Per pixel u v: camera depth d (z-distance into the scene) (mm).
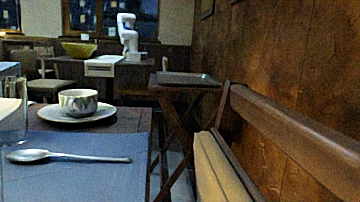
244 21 1406
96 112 608
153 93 1240
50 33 3272
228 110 455
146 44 3386
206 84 1206
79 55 2189
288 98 914
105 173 347
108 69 2056
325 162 191
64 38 3284
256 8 1243
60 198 287
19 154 375
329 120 697
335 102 677
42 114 543
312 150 206
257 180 1147
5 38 3231
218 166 313
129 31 2283
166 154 2104
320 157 196
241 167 308
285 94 936
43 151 383
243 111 373
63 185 313
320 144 195
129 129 531
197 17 3030
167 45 3424
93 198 291
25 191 296
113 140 462
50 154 367
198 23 2941
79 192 300
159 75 1527
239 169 304
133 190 310
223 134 465
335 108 676
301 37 848
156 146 2253
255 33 1244
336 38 683
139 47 3388
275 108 279
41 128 506
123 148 430
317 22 767
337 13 684
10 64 1248
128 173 349
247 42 1348
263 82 1130
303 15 842
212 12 2157
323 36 737
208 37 2352
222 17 1880
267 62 1098
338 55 673
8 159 369
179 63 3479
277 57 1010
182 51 3445
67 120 517
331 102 692
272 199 1000
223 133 465
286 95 929
